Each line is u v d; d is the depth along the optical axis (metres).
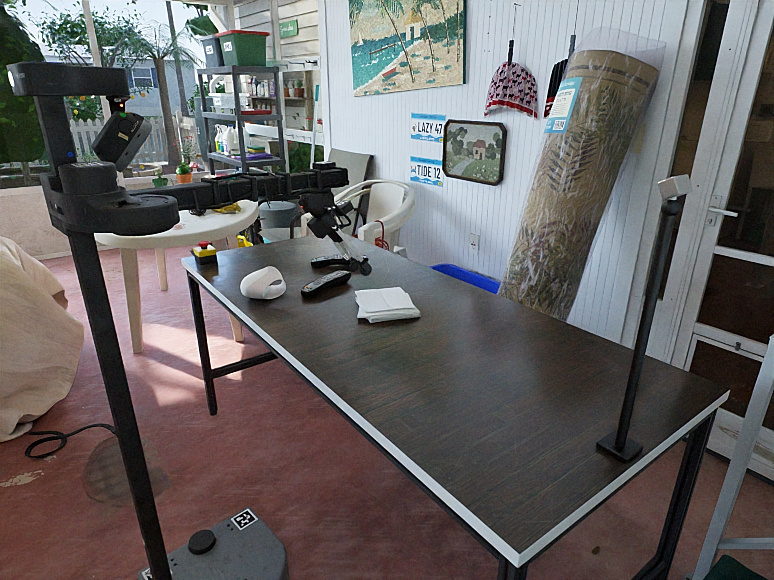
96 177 0.814
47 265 4.188
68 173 0.801
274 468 1.946
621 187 2.055
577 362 1.242
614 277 2.169
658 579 1.349
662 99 1.845
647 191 1.964
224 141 4.547
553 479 0.867
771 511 1.754
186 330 3.062
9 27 4.098
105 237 2.435
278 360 2.725
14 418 2.092
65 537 1.643
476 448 0.942
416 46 2.793
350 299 1.613
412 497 1.809
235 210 2.819
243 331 3.052
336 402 1.117
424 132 2.928
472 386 1.140
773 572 1.531
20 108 4.169
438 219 3.005
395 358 1.258
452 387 1.136
